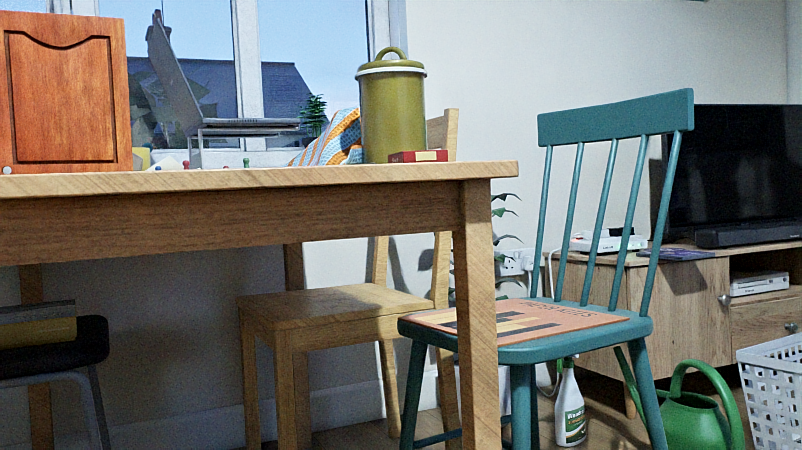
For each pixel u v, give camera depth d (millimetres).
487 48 2224
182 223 776
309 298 1662
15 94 815
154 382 1824
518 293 2303
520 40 2276
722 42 2665
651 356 1948
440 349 1551
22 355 1198
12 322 1255
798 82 2777
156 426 1816
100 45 849
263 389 1947
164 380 1834
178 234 774
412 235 2130
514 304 1419
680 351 1995
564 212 2373
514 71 2270
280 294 1752
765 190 2425
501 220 2266
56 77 831
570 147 2376
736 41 2696
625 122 1390
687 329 2004
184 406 1858
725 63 2675
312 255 1996
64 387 1734
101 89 851
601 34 2417
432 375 2161
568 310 1326
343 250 2036
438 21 2146
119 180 704
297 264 1840
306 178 787
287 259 1829
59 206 723
